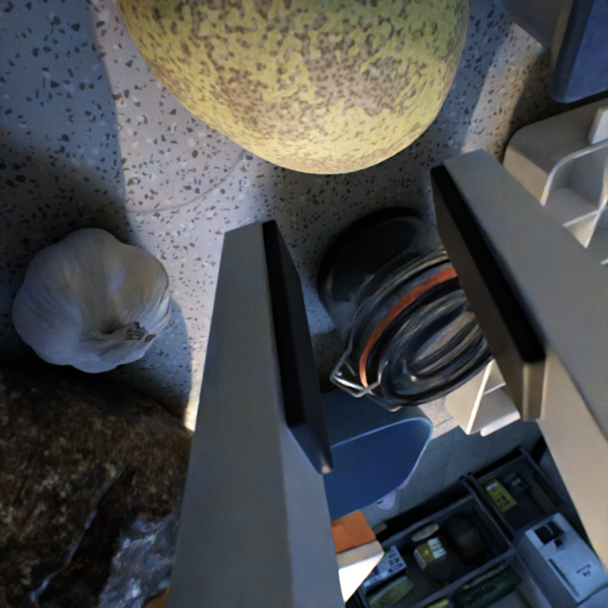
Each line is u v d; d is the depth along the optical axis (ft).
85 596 0.659
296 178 0.702
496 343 0.198
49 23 0.473
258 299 0.206
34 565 0.596
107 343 0.542
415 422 1.109
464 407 1.258
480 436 9.787
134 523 0.674
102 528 0.659
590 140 0.755
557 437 0.178
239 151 0.639
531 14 0.688
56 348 0.555
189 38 0.337
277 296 0.211
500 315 0.178
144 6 0.338
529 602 10.465
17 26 0.465
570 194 0.929
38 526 0.593
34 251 0.612
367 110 0.382
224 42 0.334
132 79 0.534
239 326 0.199
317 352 0.986
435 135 0.756
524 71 0.748
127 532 0.663
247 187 0.678
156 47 0.359
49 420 0.618
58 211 0.592
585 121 0.800
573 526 11.199
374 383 0.741
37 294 0.536
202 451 0.167
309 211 0.749
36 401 0.622
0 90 0.491
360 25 0.333
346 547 1.885
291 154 0.420
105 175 0.588
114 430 0.674
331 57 0.342
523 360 0.165
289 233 0.761
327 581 0.169
